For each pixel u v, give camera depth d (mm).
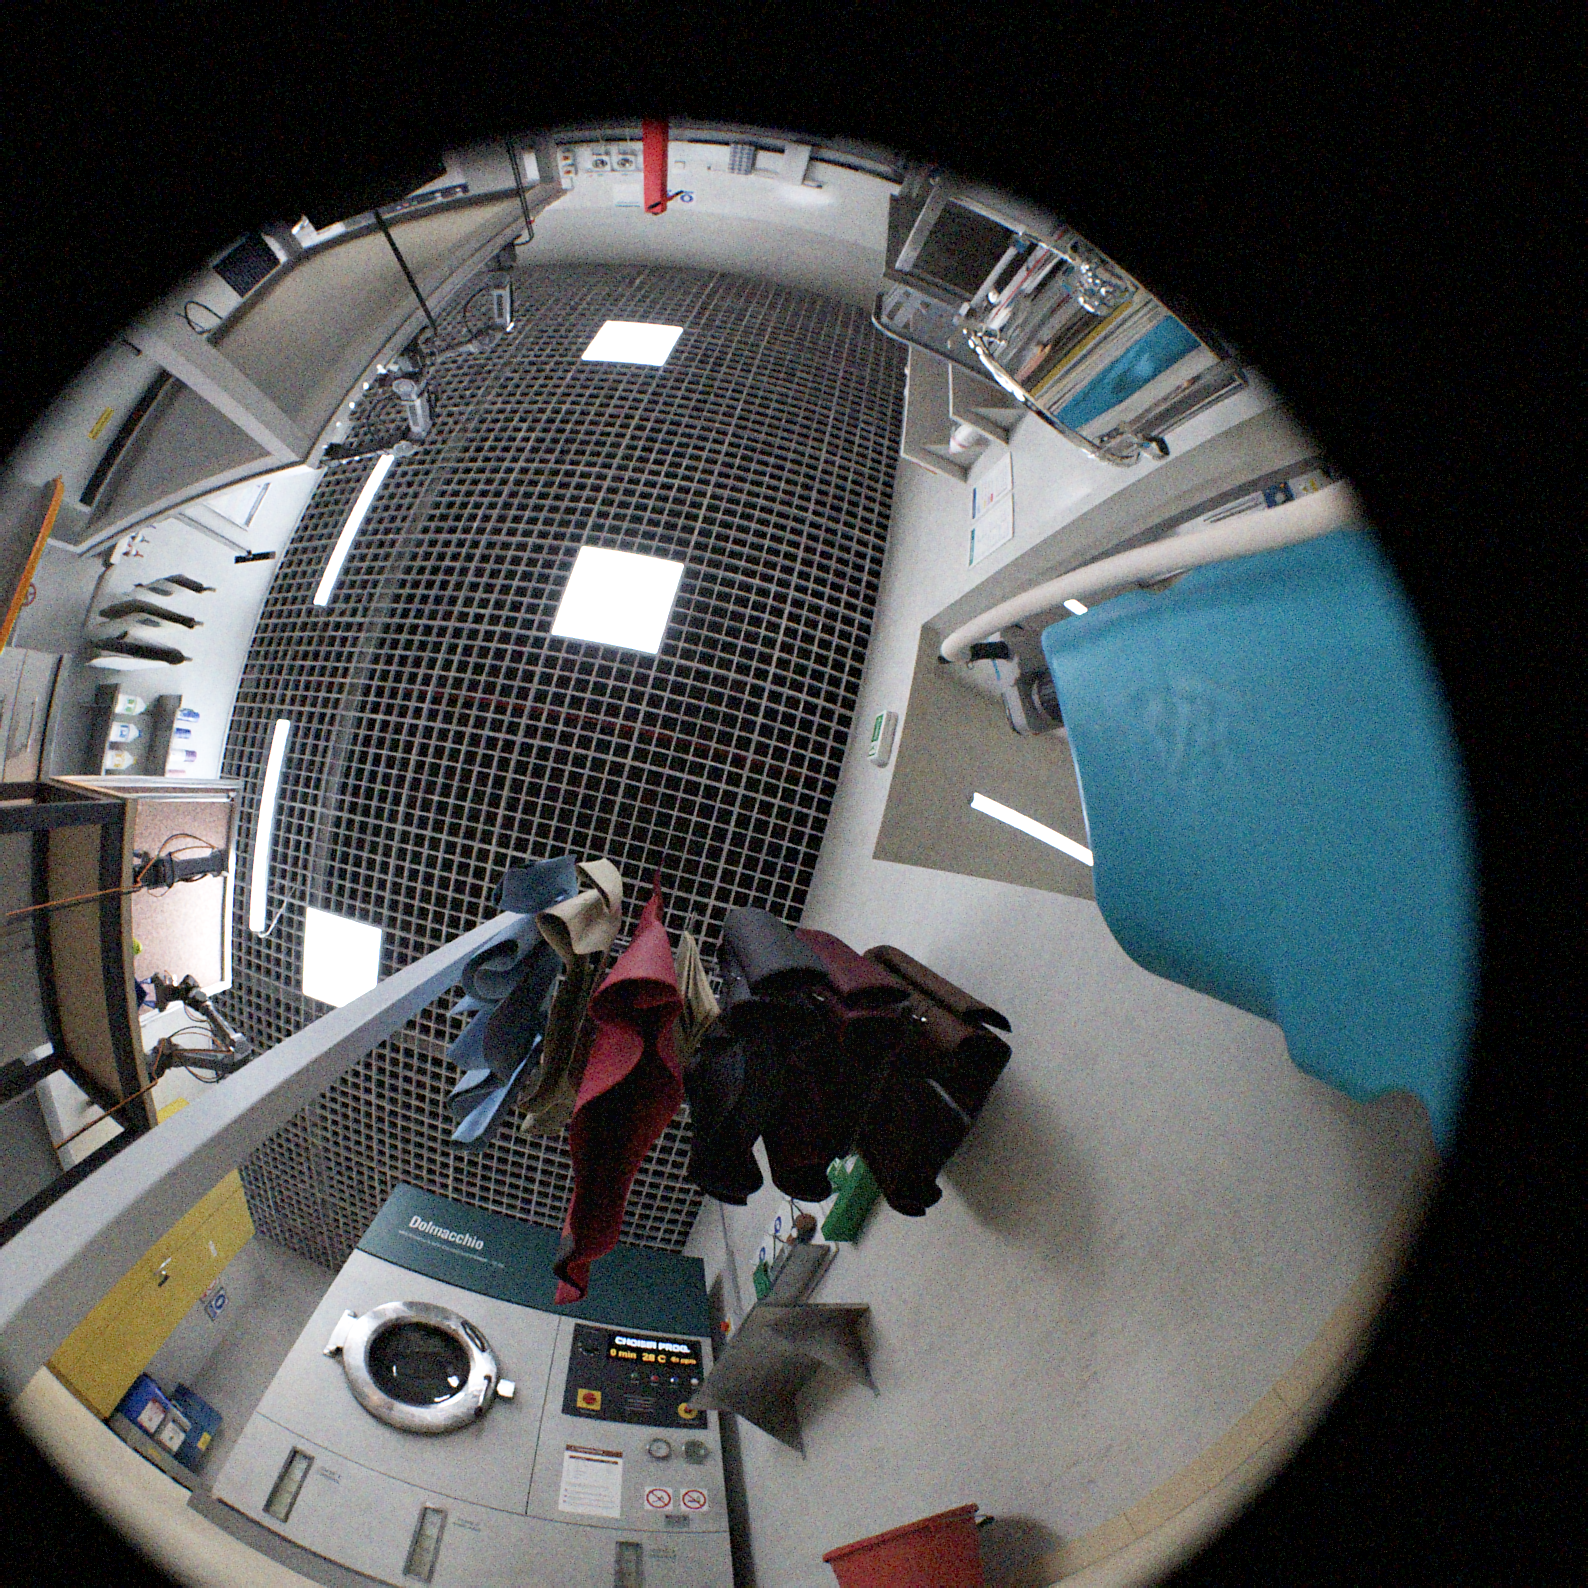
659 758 3166
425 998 863
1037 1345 527
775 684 3072
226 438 383
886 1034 838
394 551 2187
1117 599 282
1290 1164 231
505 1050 845
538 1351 1568
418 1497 747
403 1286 1651
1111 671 296
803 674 3057
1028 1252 668
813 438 2609
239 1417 1446
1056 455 727
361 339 328
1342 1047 112
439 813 3204
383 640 2697
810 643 3010
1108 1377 349
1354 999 103
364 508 1801
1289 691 118
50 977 717
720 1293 2204
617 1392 1451
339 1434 853
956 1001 854
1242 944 222
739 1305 1919
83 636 776
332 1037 565
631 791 3206
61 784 617
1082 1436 311
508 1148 3723
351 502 2073
